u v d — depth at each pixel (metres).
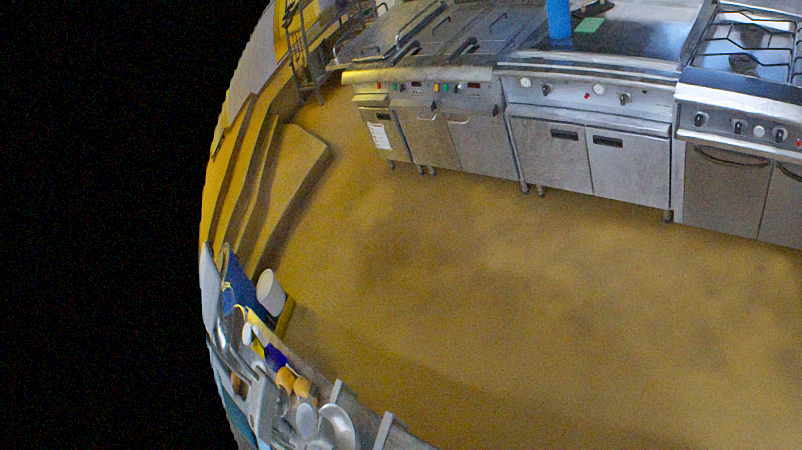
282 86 2.844
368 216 2.460
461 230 2.423
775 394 1.992
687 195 2.203
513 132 2.160
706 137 1.881
